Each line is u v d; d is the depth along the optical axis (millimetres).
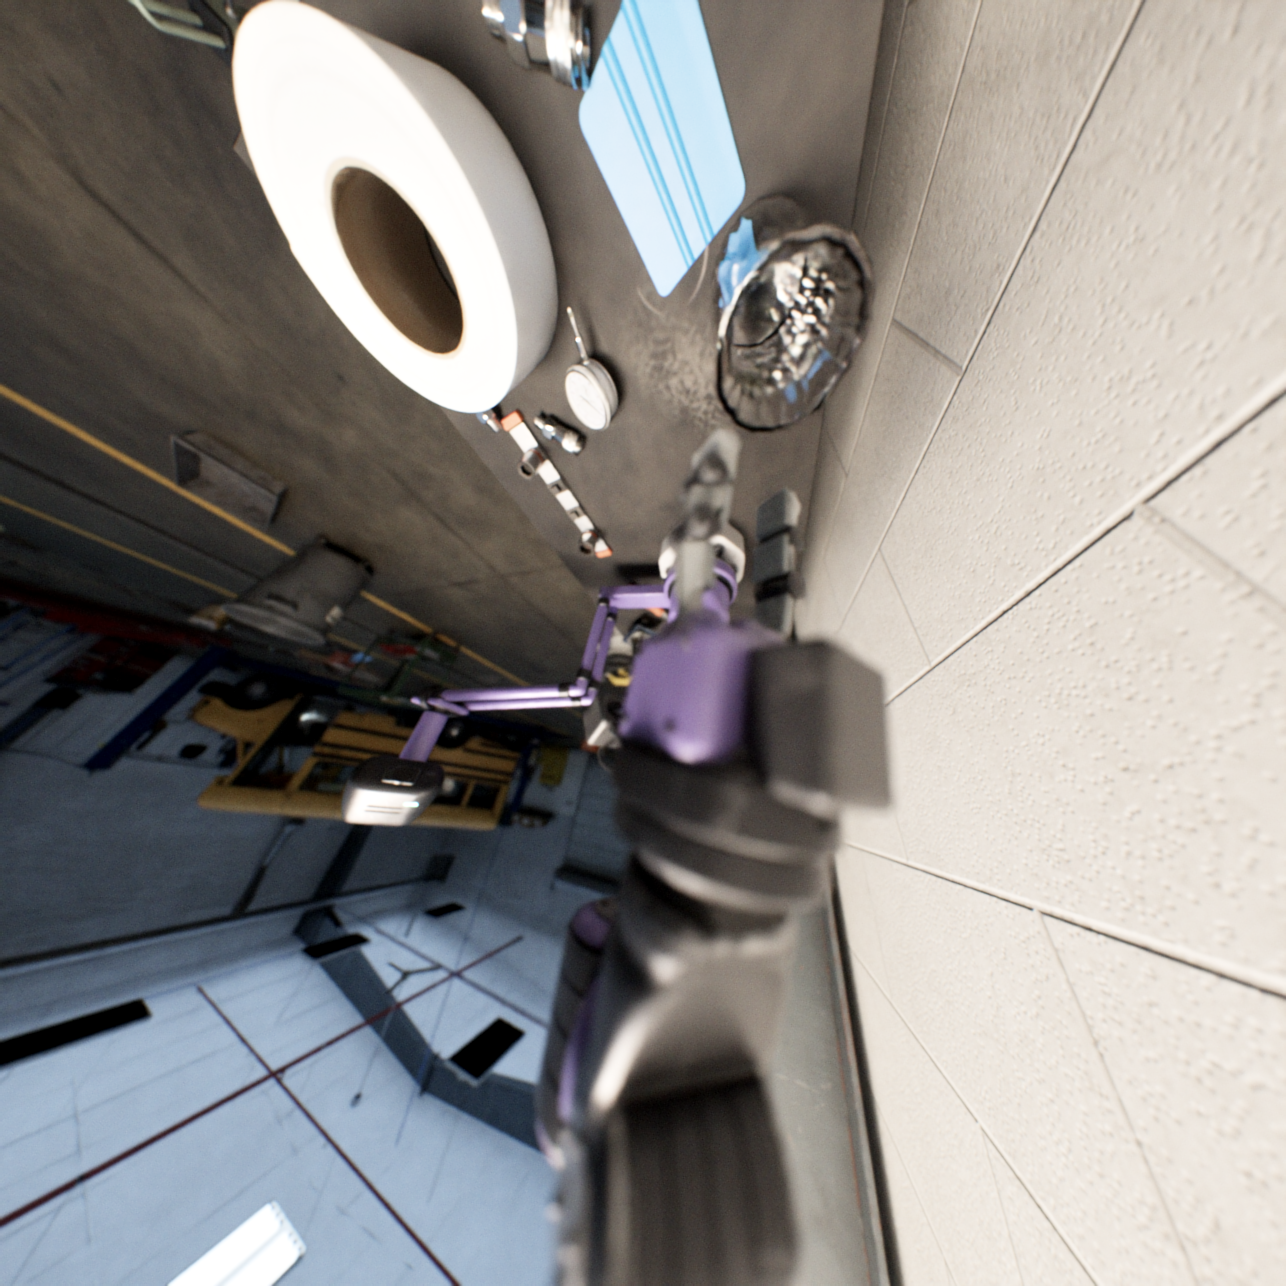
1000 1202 240
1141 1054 147
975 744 247
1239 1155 117
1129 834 148
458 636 3375
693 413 314
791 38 154
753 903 59
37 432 1617
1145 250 132
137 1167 3932
